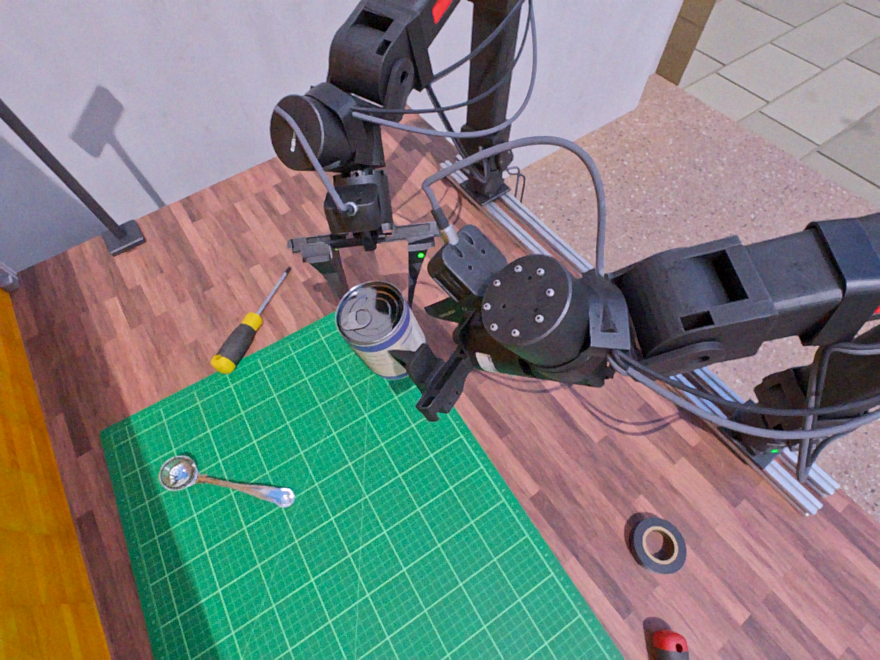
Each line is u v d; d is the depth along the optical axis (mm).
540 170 1991
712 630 512
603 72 1840
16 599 444
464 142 719
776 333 277
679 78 2251
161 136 1038
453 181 871
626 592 532
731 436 596
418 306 738
